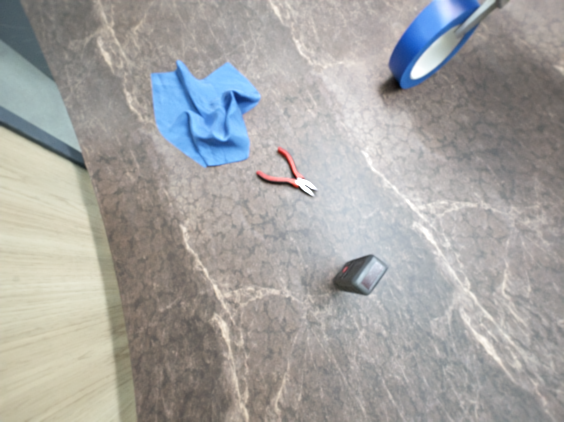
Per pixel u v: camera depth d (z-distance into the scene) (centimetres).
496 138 45.3
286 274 37.9
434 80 49.4
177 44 52.3
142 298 36.9
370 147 45.2
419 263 38.5
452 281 37.7
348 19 54.4
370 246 39.3
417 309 36.5
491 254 39.1
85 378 39.9
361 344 35.0
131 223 40.5
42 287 39.1
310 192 41.3
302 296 36.9
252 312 36.2
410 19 54.0
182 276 37.8
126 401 45.2
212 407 32.9
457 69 50.0
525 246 39.5
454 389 33.8
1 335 33.2
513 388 34.1
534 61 49.9
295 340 35.1
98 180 42.9
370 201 41.8
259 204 41.6
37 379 34.7
